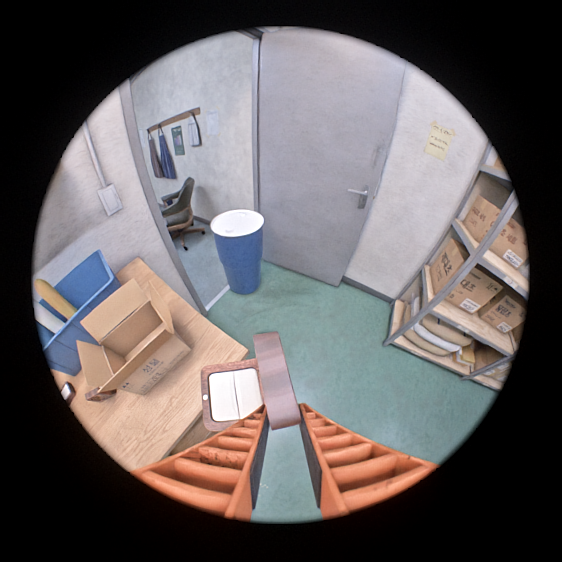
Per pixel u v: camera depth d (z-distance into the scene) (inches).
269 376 3.29
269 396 2.98
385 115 23.74
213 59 29.44
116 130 12.97
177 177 84.04
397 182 36.10
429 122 21.37
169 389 12.96
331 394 40.04
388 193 39.50
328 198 44.98
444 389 35.82
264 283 67.27
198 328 18.17
